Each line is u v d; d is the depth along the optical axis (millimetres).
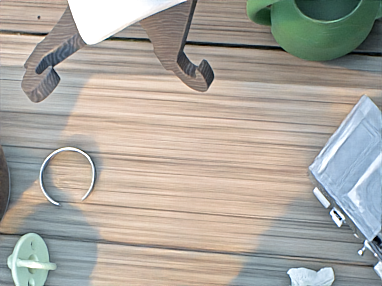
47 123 1099
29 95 798
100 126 1091
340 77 1826
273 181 1067
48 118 1098
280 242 1066
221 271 1075
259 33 1844
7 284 1106
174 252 1081
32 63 820
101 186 1091
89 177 1093
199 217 1077
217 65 1855
